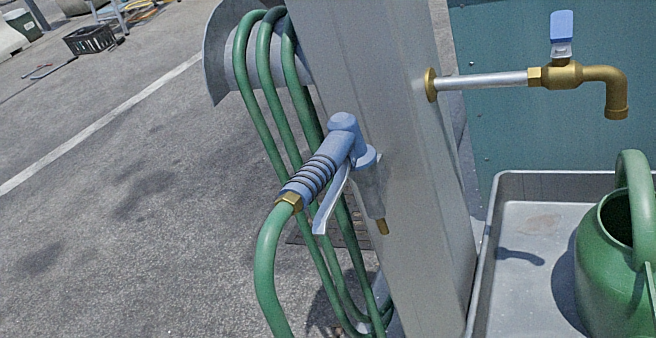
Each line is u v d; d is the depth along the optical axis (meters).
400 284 0.870
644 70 1.034
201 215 2.155
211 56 0.690
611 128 1.139
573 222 1.009
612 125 1.133
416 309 0.900
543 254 0.963
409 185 0.715
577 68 0.596
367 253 1.698
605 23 1.003
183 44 4.450
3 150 3.470
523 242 1.001
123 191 2.520
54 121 3.682
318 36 0.611
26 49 6.180
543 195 1.066
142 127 3.137
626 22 0.988
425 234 0.768
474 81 0.654
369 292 0.888
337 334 1.453
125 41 5.130
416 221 0.757
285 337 0.461
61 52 5.513
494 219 0.981
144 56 4.471
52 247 2.267
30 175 2.988
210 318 1.647
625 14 0.980
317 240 1.813
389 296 1.047
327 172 0.517
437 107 0.724
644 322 0.688
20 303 1.990
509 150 1.271
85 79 4.375
